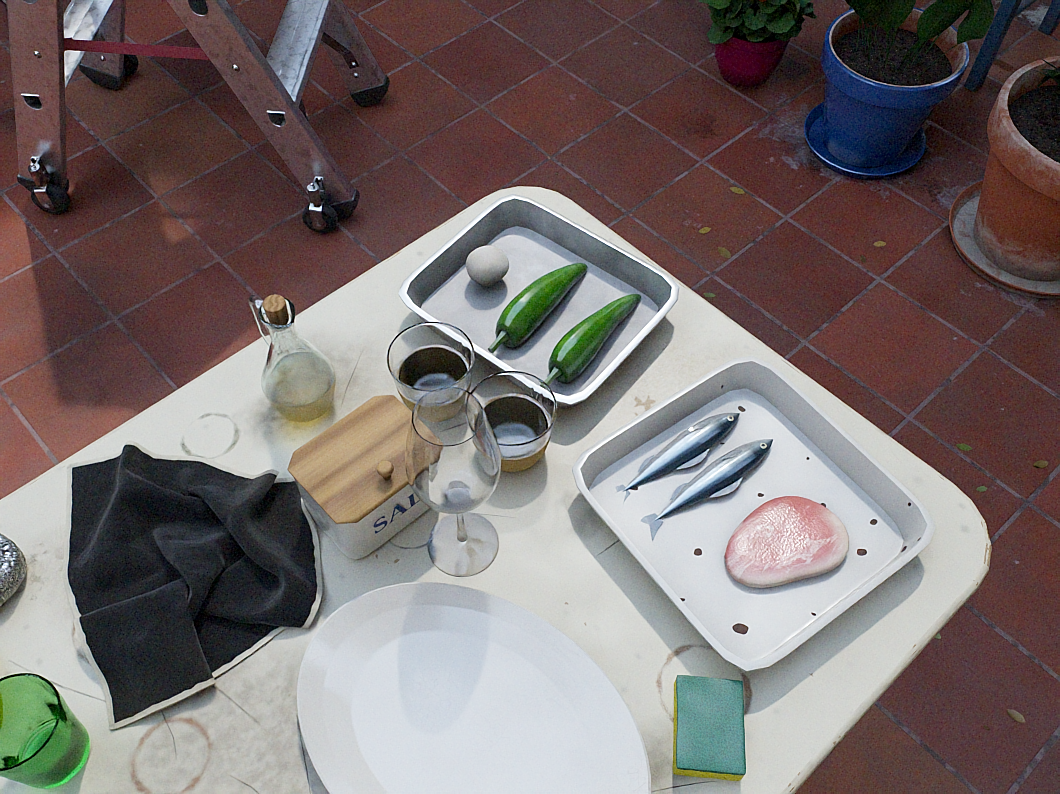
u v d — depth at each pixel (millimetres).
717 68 2504
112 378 1949
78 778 842
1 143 2340
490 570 950
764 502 988
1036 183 1849
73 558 954
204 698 880
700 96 2442
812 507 974
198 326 2025
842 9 2643
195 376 1952
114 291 2079
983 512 1779
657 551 957
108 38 2332
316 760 825
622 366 1091
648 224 2192
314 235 2173
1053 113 1954
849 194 2244
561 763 842
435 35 2583
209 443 1033
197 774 844
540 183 2267
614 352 1097
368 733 856
